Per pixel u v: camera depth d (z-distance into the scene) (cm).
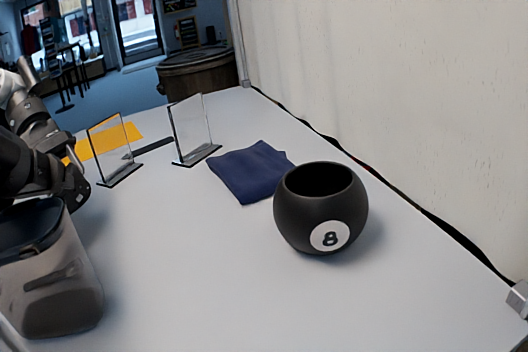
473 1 34.0
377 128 63.5
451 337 33.8
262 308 42.7
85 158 95.1
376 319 38.6
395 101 55.2
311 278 46.4
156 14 774.6
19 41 640.0
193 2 774.1
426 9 41.6
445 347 32.9
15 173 35.1
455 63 40.9
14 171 34.8
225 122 103.0
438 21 40.6
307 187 56.0
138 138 102.1
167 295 46.1
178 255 53.6
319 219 43.8
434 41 42.7
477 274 41.1
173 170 80.0
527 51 28.6
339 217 43.9
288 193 46.1
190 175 76.7
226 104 118.6
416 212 55.3
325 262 48.7
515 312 33.9
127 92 505.4
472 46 37.2
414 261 45.9
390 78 54.4
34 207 39.8
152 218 63.6
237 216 61.2
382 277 44.4
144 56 809.3
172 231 59.4
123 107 427.5
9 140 30.9
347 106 71.4
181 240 56.9
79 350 37.1
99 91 566.4
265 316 41.5
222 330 40.1
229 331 39.9
